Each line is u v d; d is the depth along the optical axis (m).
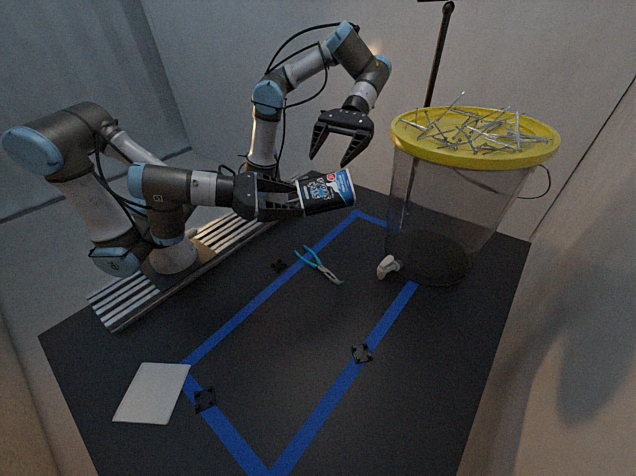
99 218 0.522
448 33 1.235
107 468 0.471
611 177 0.697
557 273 0.735
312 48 1.696
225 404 0.539
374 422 0.503
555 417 0.410
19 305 1.717
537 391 0.508
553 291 0.695
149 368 0.597
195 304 0.729
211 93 2.604
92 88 2.620
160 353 0.628
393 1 1.302
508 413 0.588
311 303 0.712
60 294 1.769
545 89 1.131
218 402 0.542
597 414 0.328
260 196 0.817
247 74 2.169
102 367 0.609
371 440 0.483
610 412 0.309
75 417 0.535
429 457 0.461
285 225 0.973
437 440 0.478
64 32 2.337
